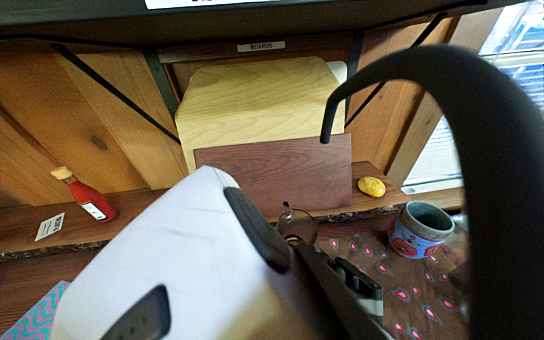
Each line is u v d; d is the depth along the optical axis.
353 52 0.392
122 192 0.562
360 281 0.124
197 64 0.384
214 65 0.390
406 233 0.313
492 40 1.565
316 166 0.410
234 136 0.401
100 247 0.418
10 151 0.427
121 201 0.524
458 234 0.656
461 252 0.599
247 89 0.372
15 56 0.336
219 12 0.135
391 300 0.298
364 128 0.528
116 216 0.472
